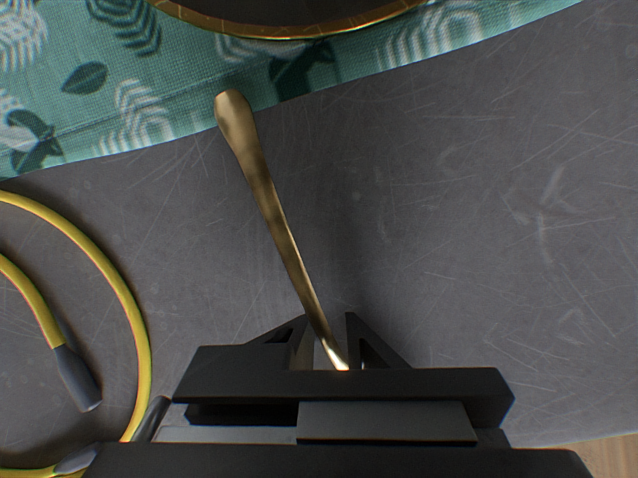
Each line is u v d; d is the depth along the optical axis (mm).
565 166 118
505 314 130
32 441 168
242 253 137
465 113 118
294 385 64
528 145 118
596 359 129
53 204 143
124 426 160
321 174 128
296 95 123
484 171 121
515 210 122
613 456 223
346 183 128
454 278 129
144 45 126
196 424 73
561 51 112
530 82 114
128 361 153
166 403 70
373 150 124
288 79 122
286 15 108
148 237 141
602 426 133
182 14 110
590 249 122
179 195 136
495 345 132
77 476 161
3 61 134
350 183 127
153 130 132
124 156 136
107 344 153
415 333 135
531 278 126
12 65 133
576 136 116
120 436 161
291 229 133
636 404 130
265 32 108
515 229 123
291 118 126
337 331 139
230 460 52
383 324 136
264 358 72
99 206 141
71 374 146
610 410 132
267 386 65
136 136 133
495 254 126
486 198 123
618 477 225
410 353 137
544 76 114
